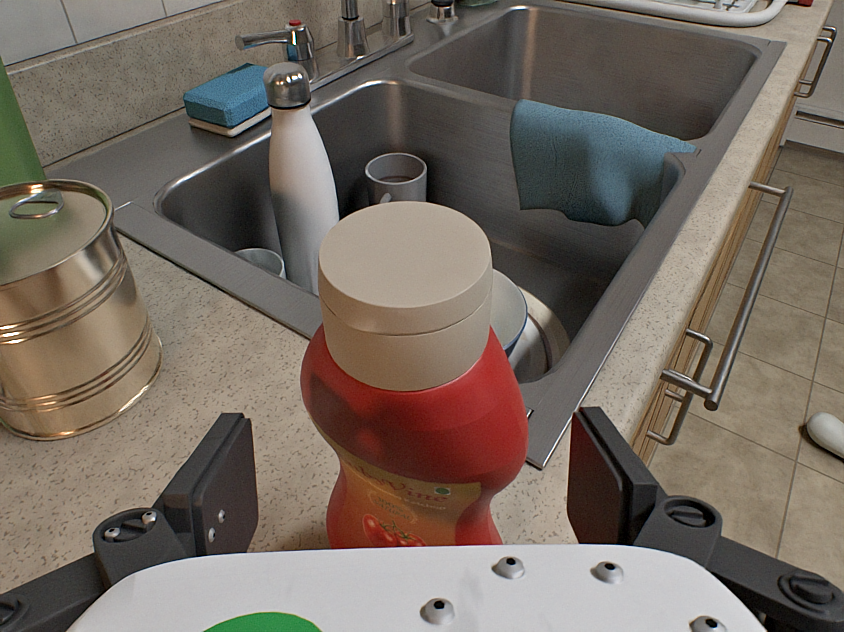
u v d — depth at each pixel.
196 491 0.117
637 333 0.411
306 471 0.328
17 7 0.534
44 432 0.341
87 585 0.101
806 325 1.790
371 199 0.762
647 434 0.783
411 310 0.150
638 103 0.996
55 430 0.341
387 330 0.153
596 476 0.134
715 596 0.081
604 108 1.035
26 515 0.309
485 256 0.166
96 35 0.599
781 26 0.934
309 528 0.303
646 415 0.638
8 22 0.532
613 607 0.077
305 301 0.431
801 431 1.496
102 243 0.319
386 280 0.157
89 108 0.604
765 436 1.484
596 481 0.134
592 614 0.075
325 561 0.087
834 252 2.069
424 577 0.082
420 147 0.798
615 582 0.082
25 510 0.311
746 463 1.425
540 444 0.337
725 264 1.257
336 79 0.756
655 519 0.110
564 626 0.073
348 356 0.165
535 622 0.073
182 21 0.658
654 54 0.942
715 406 0.499
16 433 0.344
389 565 0.086
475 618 0.074
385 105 0.779
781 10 1.000
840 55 2.396
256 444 0.342
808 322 1.800
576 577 0.083
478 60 0.974
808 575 0.100
